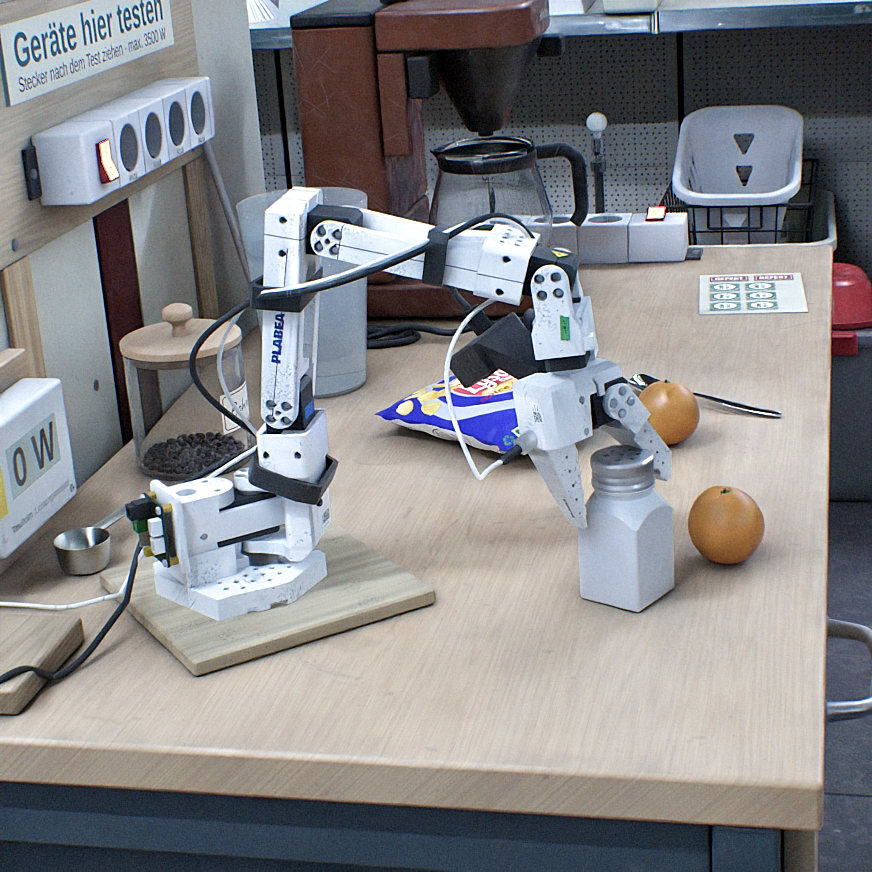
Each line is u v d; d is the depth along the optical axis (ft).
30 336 4.450
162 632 3.561
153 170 5.240
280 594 3.626
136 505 3.578
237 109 6.022
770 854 2.985
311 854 3.218
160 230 5.347
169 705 3.331
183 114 5.089
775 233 11.927
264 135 14.768
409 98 5.530
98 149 4.484
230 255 5.967
